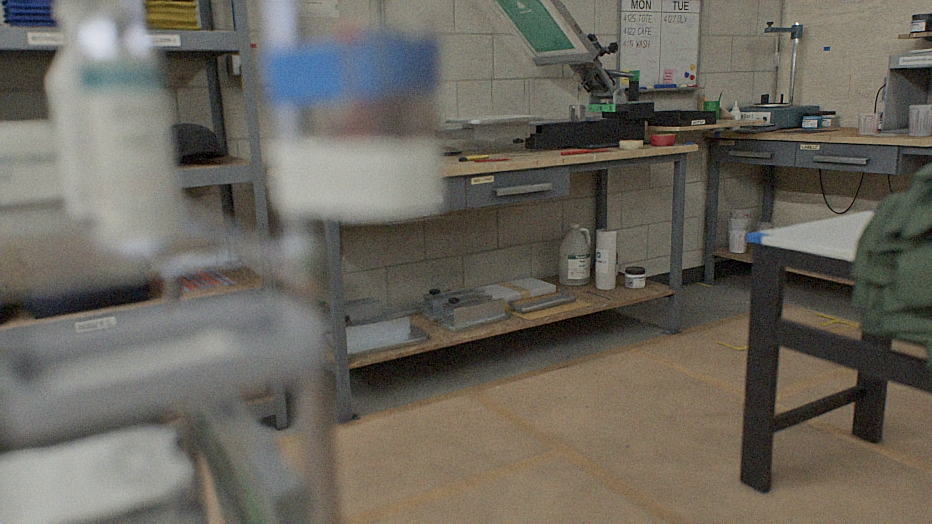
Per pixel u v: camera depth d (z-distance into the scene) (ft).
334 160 1.846
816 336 6.243
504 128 10.158
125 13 2.743
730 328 11.653
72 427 1.411
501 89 11.259
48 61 8.186
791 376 9.706
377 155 1.808
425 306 10.423
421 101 2.048
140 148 2.004
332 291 8.379
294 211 1.953
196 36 7.394
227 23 9.058
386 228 10.692
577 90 12.010
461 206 8.983
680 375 9.848
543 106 11.722
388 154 1.813
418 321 10.188
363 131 1.898
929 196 4.887
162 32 7.231
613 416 8.694
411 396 9.456
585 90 12.095
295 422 8.825
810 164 11.981
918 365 5.551
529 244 12.104
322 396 2.091
